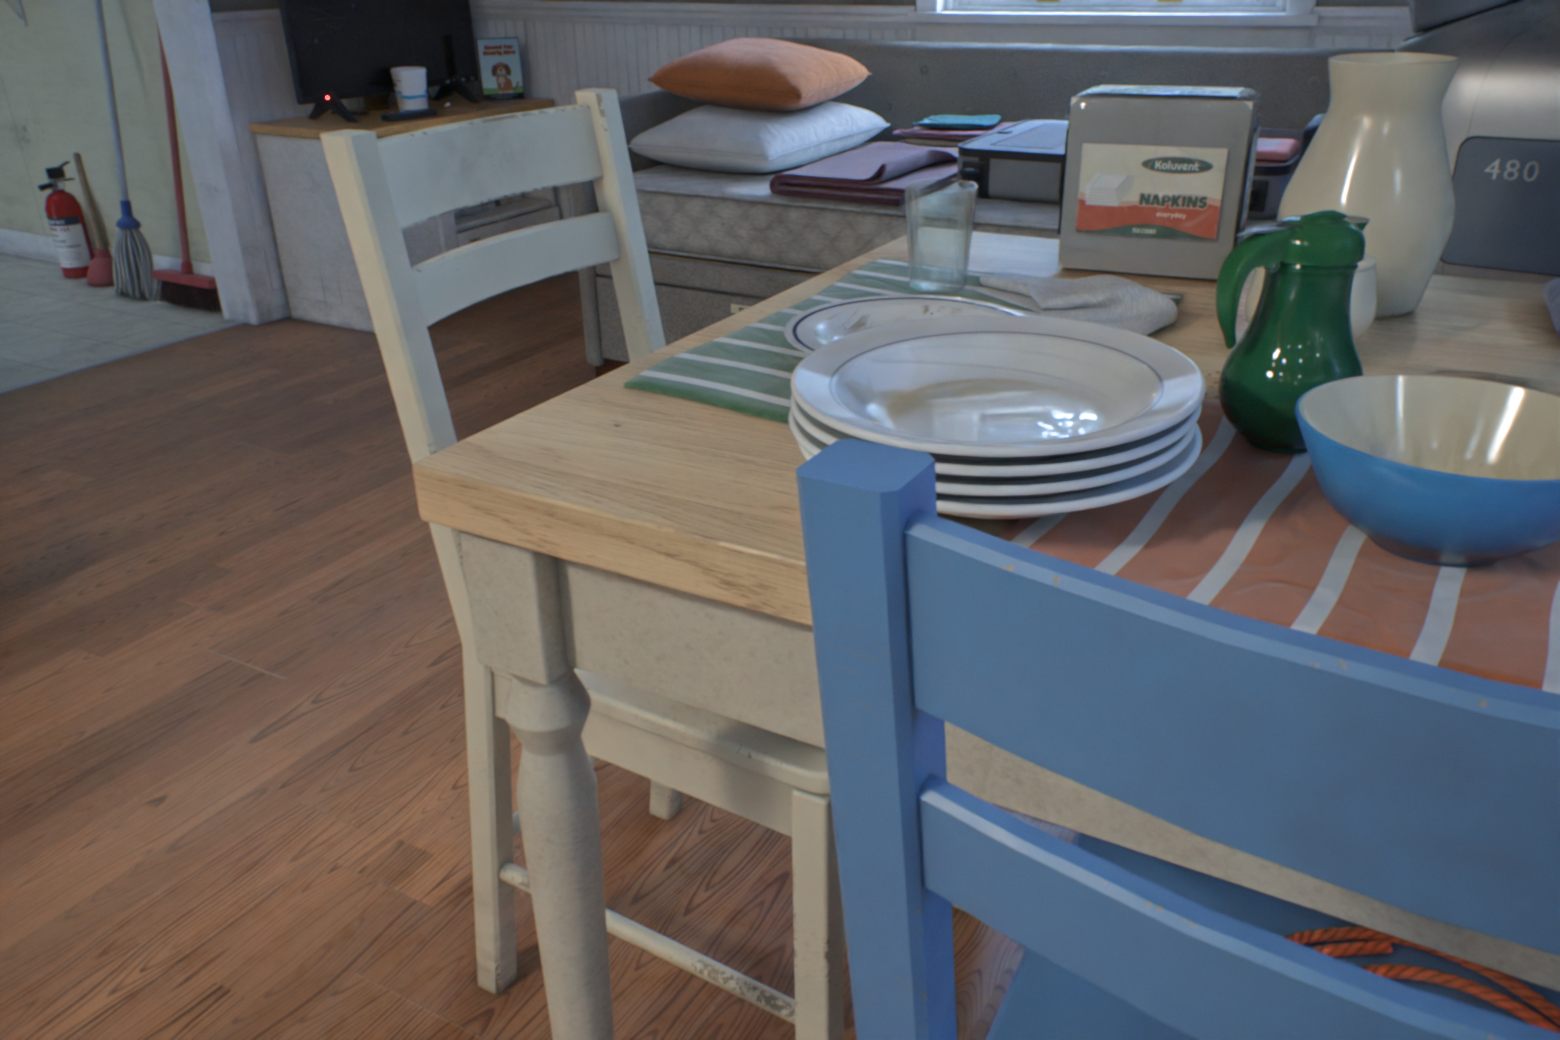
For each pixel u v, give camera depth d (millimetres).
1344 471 629
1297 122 2995
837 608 390
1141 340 767
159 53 3916
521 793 913
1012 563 343
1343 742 303
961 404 749
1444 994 787
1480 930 310
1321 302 739
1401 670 289
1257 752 319
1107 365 761
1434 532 613
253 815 1684
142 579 2313
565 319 3845
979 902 429
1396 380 715
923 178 2800
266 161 3691
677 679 809
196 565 2361
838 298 1138
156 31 3884
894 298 1073
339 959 1444
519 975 1415
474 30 4238
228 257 3776
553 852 921
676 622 790
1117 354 762
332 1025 1358
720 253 2944
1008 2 3381
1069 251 1219
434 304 1130
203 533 2488
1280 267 743
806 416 703
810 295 1162
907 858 439
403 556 2380
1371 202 1007
